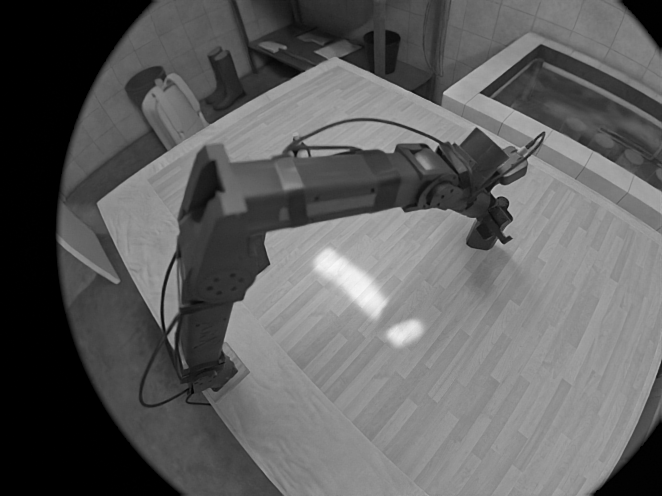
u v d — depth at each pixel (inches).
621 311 22.46
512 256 25.24
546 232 26.59
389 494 16.31
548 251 25.52
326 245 25.72
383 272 24.37
